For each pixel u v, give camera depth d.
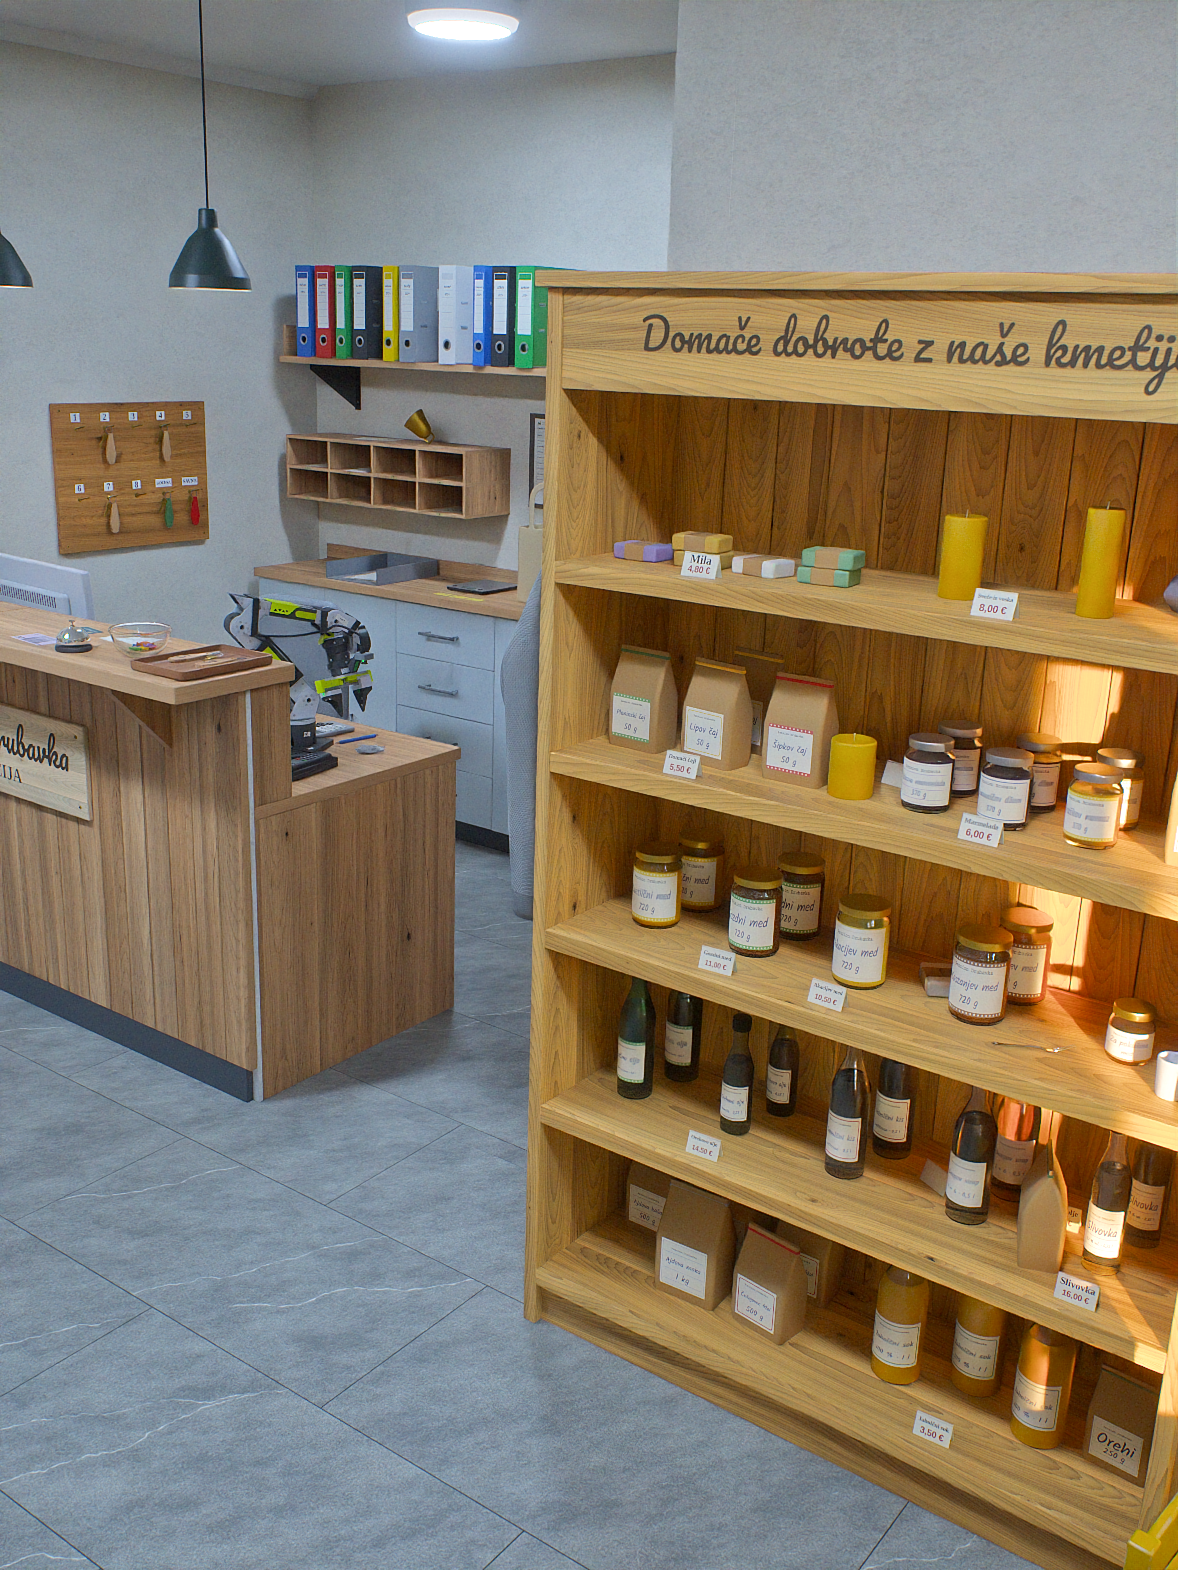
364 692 3.927
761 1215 2.794
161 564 5.496
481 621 5.183
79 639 3.432
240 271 3.657
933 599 2.185
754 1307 2.636
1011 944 2.278
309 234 5.755
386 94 5.423
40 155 4.804
